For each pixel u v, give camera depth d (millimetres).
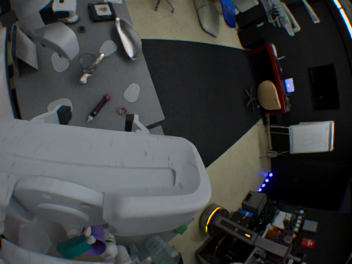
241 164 2632
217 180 2138
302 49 2052
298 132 2329
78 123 374
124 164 80
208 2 1913
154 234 532
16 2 57
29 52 240
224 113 2283
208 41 2126
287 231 1152
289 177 3183
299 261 706
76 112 371
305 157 2823
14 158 52
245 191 2785
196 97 1885
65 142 76
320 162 2361
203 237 1953
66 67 344
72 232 206
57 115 110
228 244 1722
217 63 2234
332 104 1831
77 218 56
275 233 1539
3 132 56
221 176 2204
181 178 84
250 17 2406
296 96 2622
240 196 2645
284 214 2089
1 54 262
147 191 68
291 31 1301
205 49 2060
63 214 51
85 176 66
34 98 293
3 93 303
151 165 86
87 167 71
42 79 304
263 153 3453
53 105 327
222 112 2248
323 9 1061
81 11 351
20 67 253
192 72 1857
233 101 2484
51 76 321
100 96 414
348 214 925
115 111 443
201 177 83
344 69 1343
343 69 1367
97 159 76
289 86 2641
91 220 67
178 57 1715
